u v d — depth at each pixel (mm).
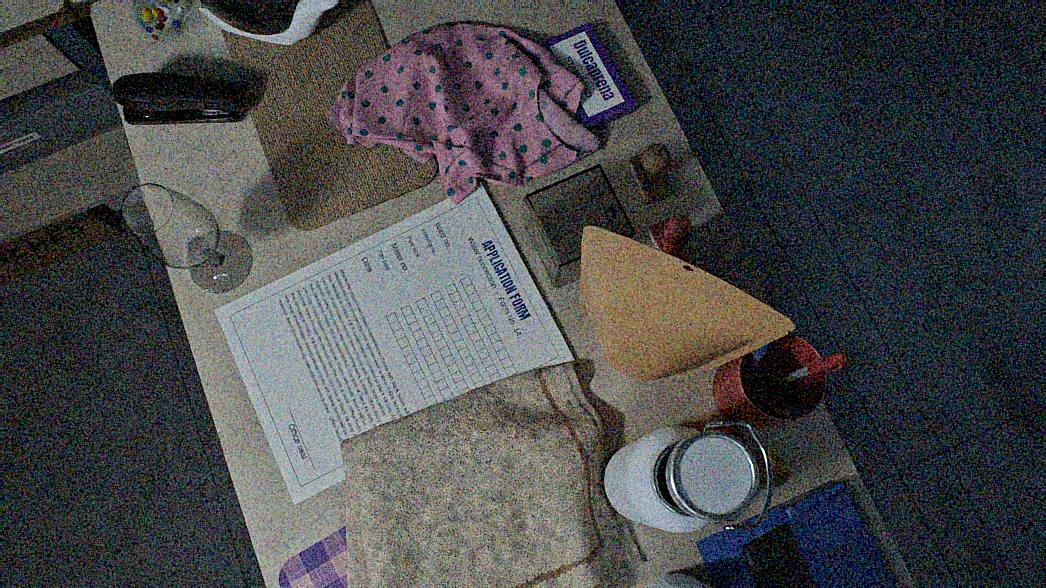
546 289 767
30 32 868
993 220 1703
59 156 1314
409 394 741
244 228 787
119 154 1313
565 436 695
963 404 1601
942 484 1561
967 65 1802
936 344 1634
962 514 1545
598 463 705
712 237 778
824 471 718
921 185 1726
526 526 678
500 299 762
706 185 793
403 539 671
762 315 534
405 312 762
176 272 777
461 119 789
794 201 1720
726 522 708
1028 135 1754
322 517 714
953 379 1615
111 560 1545
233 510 1567
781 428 729
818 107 1778
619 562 694
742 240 1699
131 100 773
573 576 664
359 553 686
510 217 787
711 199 789
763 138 1760
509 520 679
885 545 701
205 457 1595
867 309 1657
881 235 1697
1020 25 1827
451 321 759
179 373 1640
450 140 802
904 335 1640
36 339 1663
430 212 788
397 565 664
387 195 791
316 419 736
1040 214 1705
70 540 1555
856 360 1628
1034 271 1672
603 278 612
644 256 548
